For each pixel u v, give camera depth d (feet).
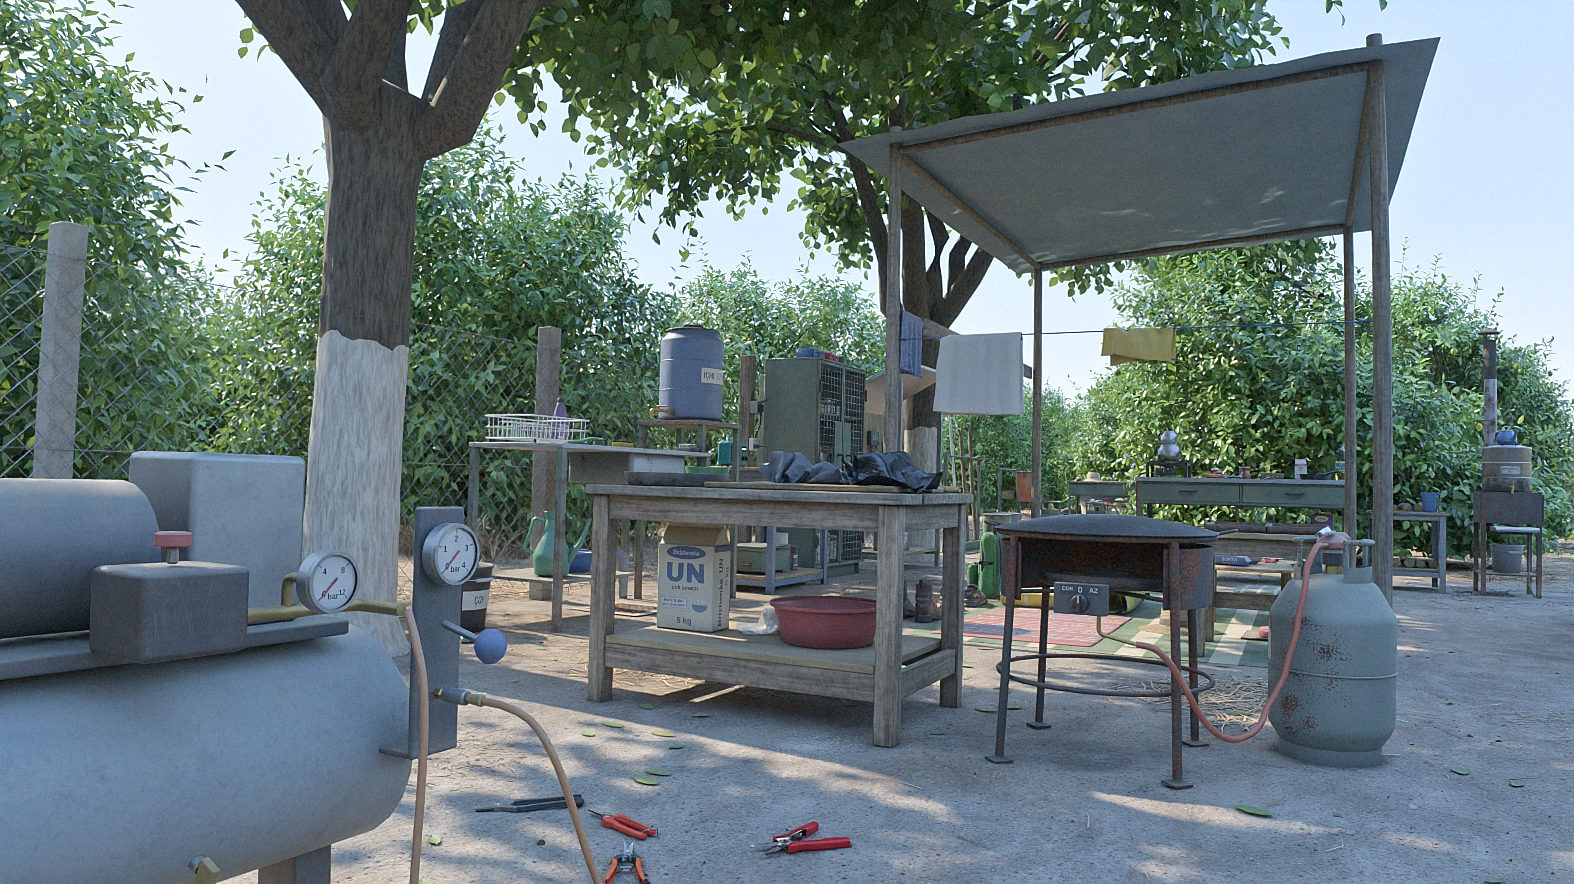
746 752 8.129
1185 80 12.597
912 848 6.021
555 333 17.799
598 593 9.807
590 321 33.081
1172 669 7.318
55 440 10.476
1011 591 8.104
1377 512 11.764
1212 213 18.096
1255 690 10.963
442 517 4.311
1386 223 11.887
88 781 3.195
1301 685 8.010
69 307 10.598
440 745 4.288
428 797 6.678
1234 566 16.417
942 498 9.233
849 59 28.449
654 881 5.433
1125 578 7.913
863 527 8.610
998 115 13.721
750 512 9.118
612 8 19.954
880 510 8.520
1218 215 18.342
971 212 18.153
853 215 32.232
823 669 8.704
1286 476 30.436
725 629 10.376
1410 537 29.177
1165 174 15.851
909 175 16.376
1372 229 11.985
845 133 28.000
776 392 22.945
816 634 9.272
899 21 19.008
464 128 12.413
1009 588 8.111
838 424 23.362
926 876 5.589
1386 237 11.877
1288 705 8.102
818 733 8.829
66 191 15.403
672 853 5.858
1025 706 10.029
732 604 17.821
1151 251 21.691
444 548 4.209
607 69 16.902
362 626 11.644
